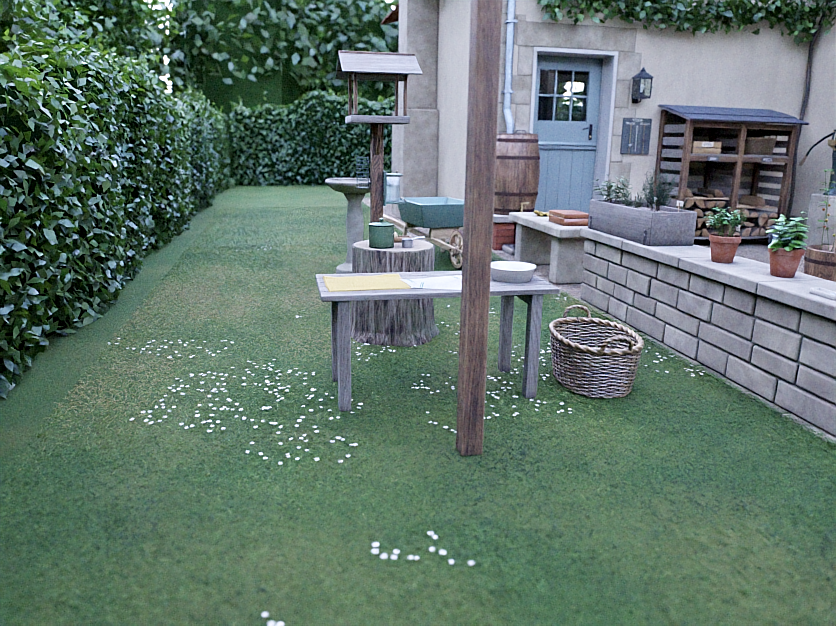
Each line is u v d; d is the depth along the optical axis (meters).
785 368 2.713
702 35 7.107
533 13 6.667
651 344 3.627
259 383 2.941
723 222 3.167
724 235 3.323
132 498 1.984
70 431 2.428
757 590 1.611
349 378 2.633
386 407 2.718
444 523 1.888
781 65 7.399
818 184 7.407
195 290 4.680
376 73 4.315
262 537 1.807
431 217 5.713
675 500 2.025
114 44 10.329
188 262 5.715
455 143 7.929
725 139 7.159
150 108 5.624
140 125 5.679
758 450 2.378
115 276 4.292
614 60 6.973
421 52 8.545
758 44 7.273
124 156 5.132
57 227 3.274
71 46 4.618
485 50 1.958
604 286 4.279
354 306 3.646
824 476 2.180
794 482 2.149
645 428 2.536
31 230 2.854
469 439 2.291
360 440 2.413
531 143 6.439
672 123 7.301
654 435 2.485
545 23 6.714
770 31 7.263
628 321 3.980
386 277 2.850
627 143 7.229
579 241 5.043
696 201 6.997
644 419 2.633
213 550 1.745
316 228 8.040
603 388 2.817
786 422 2.604
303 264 5.728
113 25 9.118
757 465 2.264
